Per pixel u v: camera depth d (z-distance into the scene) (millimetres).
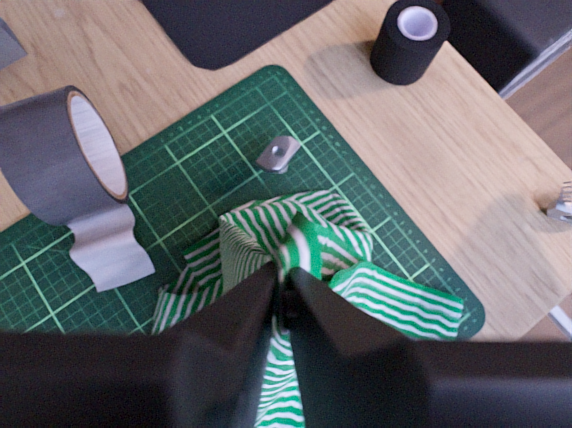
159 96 344
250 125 336
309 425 78
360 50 360
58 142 231
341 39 363
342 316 70
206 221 314
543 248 317
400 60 318
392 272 307
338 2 373
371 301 289
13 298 296
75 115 292
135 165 325
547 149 339
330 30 365
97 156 314
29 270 301
